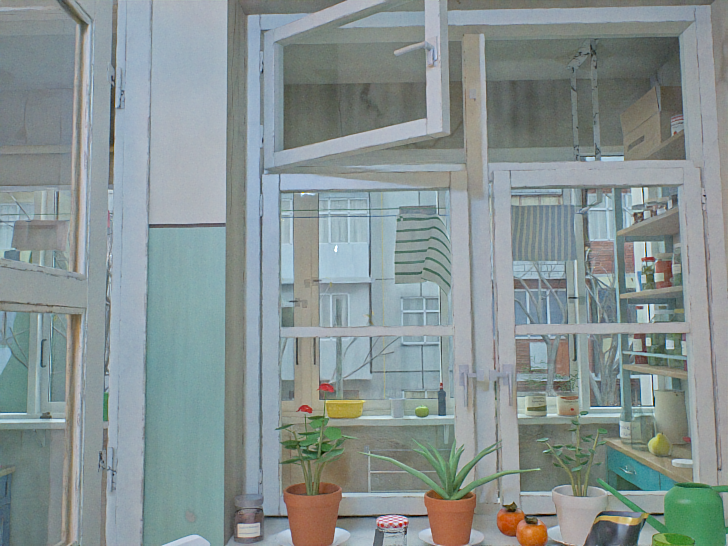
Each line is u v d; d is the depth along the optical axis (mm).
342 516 1759
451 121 3284
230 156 1643
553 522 1682
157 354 1562
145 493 1534
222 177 1596
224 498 1533
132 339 1555
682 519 1486
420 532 1557
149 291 1575
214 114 1611
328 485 1594
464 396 1705
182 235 1586
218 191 1593
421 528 1645
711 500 1484
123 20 1637
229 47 1648
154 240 1586
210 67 1621
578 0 1784
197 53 1625
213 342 1562
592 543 1284
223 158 1600
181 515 1528
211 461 1537
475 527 1648
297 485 1589
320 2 1778
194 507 1529
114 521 1530
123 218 1581
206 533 1523
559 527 1586
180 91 1617
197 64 1623
